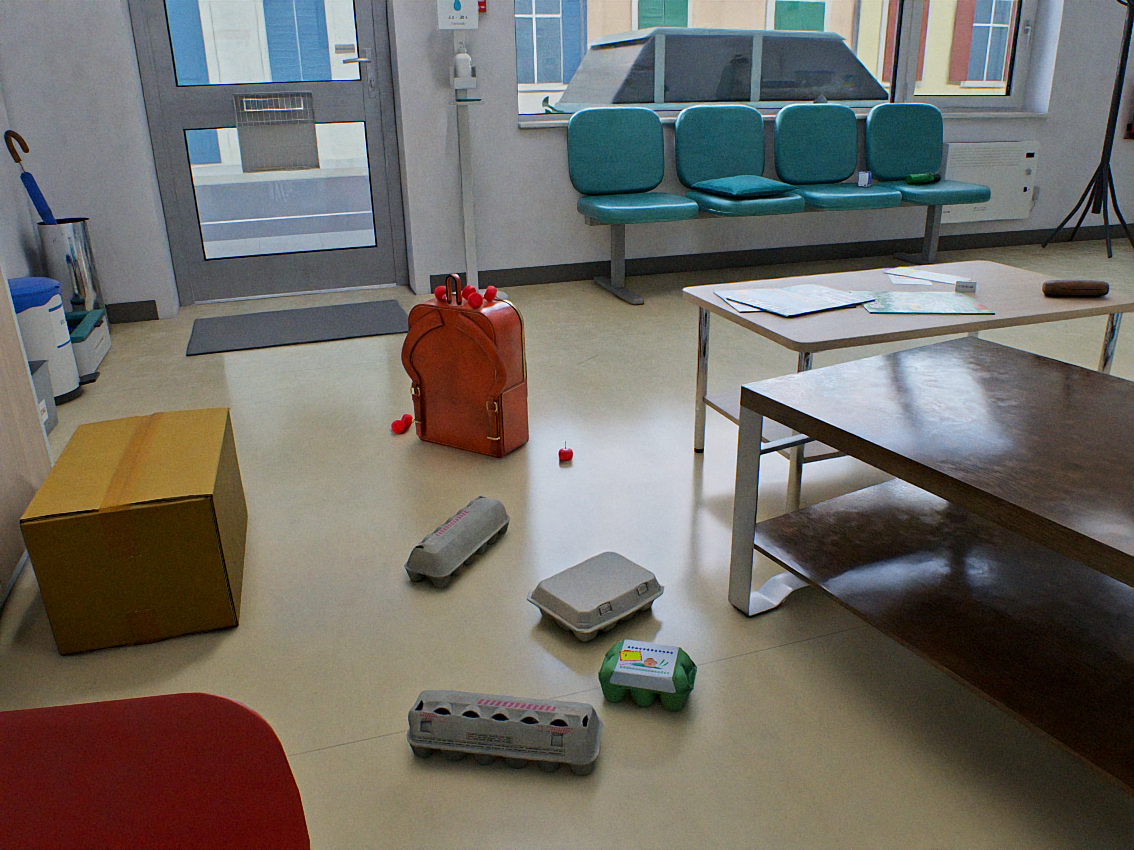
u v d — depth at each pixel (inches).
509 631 61.91
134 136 139.20
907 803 46.09
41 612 64.77
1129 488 42.21
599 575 63.62
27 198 137.41
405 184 158.26
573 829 45.09
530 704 49.56
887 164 177.57
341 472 88.18
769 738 51.15
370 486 84.95
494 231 163.74
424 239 160.18
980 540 59.84
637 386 111.50
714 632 61.31
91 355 120.30
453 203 159.46
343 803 46.95
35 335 105.11
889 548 59.13
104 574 57.91
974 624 50.56
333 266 166.45
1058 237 206.64
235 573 64.77
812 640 60.13
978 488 42.62
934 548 58.98
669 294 159.78
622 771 48.94
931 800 46.22
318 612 64.51
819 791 47.13
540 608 61.80
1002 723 51.67
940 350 64.59
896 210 189.75
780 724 52.26
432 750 50.08
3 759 21.76
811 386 57.38
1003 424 50.48
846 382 58.03
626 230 171.89
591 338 132.95
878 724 51.99
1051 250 197.47
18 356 70.26
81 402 110.05
